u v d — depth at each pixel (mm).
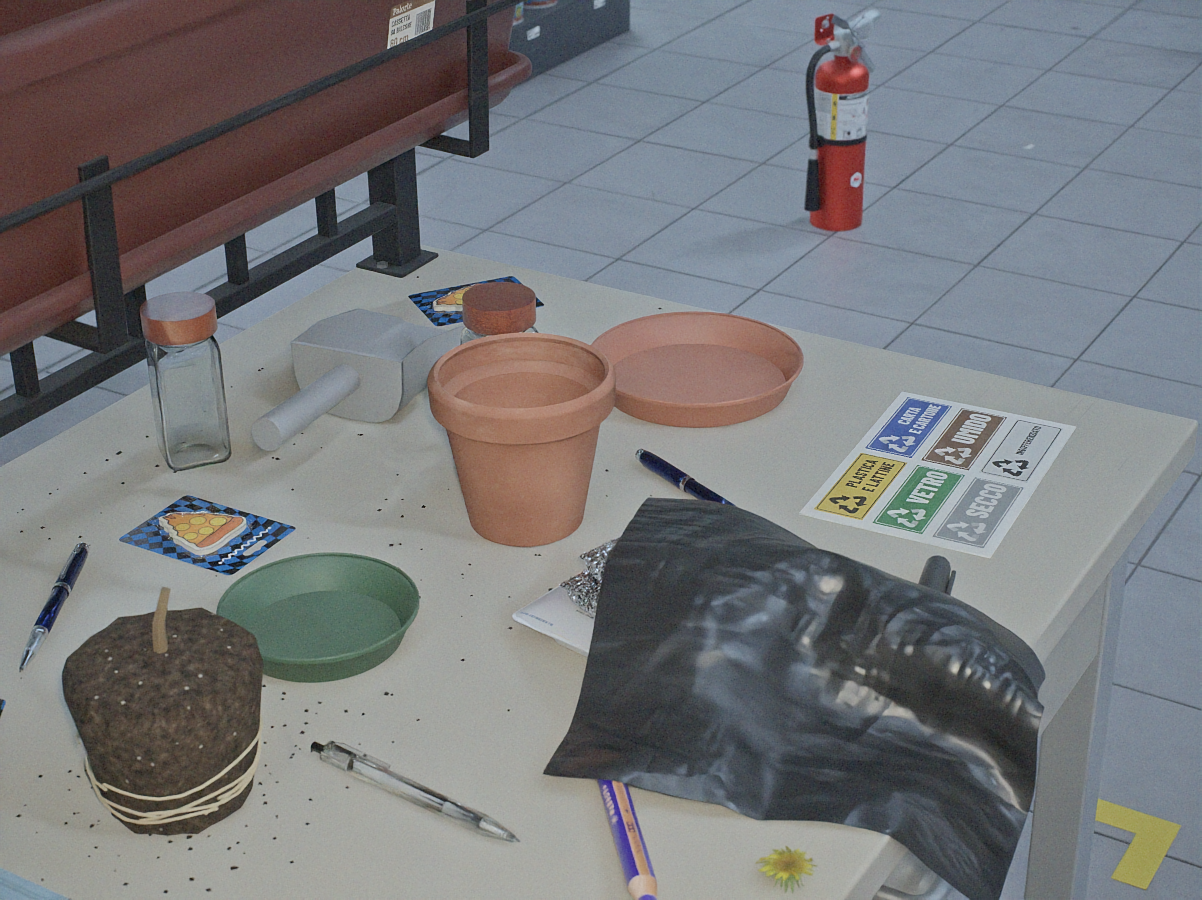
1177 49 4997
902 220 4024
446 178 4265
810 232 3978
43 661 1207
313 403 1406
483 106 1388
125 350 1449
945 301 3674
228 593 1229
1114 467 1401
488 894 1018
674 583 1152
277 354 1580
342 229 1646
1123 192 4143
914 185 4194
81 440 1457
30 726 1149
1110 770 2447
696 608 1135
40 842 1058
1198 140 4412
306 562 1264
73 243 1118
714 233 3976
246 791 1076
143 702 1013
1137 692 2589
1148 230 3961
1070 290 3710
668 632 1132
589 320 1629
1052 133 4465
